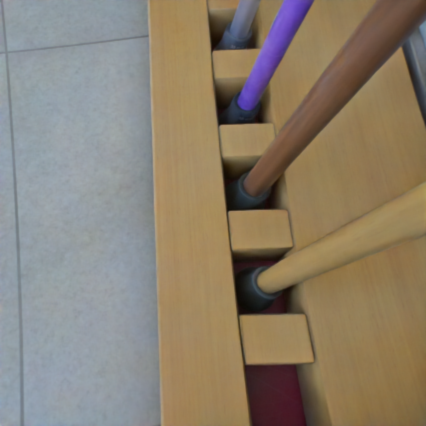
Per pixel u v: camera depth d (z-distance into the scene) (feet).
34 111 1.533
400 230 0.541
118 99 1.558
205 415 0.908
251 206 1.169
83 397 1.171
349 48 0.638
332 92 0.704
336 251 0.678
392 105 1.218
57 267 1.310
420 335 0.978
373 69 0.643
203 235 1.063
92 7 1.726
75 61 1.623
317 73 1.262
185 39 1.311
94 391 1.176
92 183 1.423
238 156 1.156
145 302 1.270
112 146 1.480
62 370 1.196
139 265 1.314
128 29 1.686
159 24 1.333
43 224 1.364
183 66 1.271
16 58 1.623
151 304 1.268
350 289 1.015
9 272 1.303
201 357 0.952
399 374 0.947
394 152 1.160
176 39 1.311
